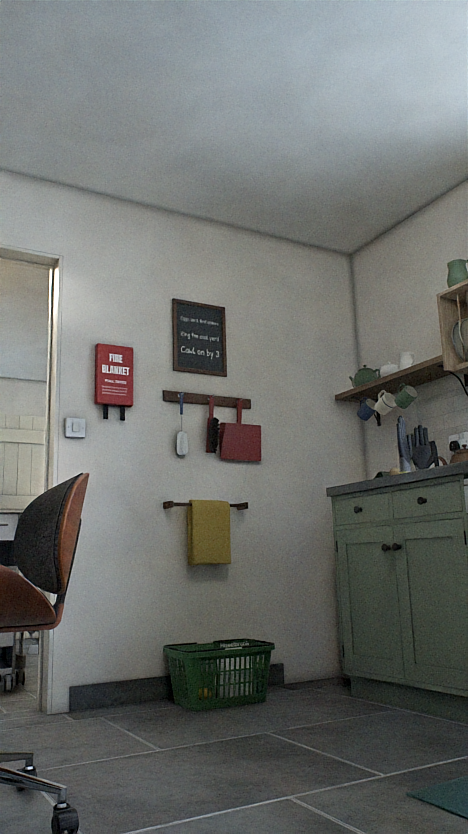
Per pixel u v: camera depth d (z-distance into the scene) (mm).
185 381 3388
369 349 3896
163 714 2703
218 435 3328
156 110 2769
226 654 2813
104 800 1706
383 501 2810
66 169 3155
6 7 2244
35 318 4982
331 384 3842
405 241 3701
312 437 3701
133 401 3229
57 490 1915
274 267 3813
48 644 2824
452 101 2770
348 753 2063
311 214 3627
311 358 3810
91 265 3267
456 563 2446
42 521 1911
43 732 2457
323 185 3354
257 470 3487
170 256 3494
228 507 3249
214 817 1566
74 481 1615
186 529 3228
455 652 2428
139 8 2265
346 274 4071
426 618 2562
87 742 2293
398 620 2680
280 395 3654
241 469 3442
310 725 2450
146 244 3440
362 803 1628
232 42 2423
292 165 3178
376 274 3894
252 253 3757
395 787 1737
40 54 2452
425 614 2568
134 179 3253
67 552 1578
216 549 3174
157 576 3111
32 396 6539
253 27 2359
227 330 3573
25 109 2739
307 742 2206
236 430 3400
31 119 2801
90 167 3145
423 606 2580
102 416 3138
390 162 3179
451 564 2476
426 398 3470
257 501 3450
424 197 3493
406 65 2562
